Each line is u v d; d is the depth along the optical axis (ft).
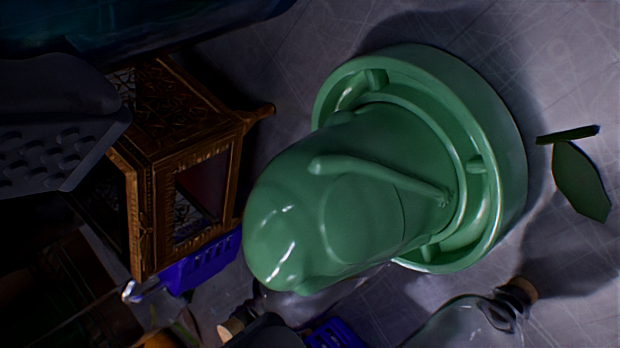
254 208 0.762
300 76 1.093
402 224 0.786
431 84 0.800
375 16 0.912
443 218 0.864
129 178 1.012
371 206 0.752
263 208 0.749
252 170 1.348
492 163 0.786
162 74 1.237
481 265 0.983
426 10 0.844
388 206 0.765
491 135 0.784
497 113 0.803
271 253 0.737
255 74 1.185
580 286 0.865
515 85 0.798
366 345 1.332
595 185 0.775
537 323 0.953
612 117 0.726
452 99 0.786
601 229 0.802
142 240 1.127
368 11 0.917
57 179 0.285
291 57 1.088
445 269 0.937
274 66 1.133
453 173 0.836
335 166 0.743
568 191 0.803
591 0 0.685
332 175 0.745
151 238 1.155
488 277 0.983
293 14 1.035
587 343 0.901
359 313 1.296
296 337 0.264
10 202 1.518
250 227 0.762
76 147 0.273
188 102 1.213
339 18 0.965
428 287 1.099
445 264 0.932
